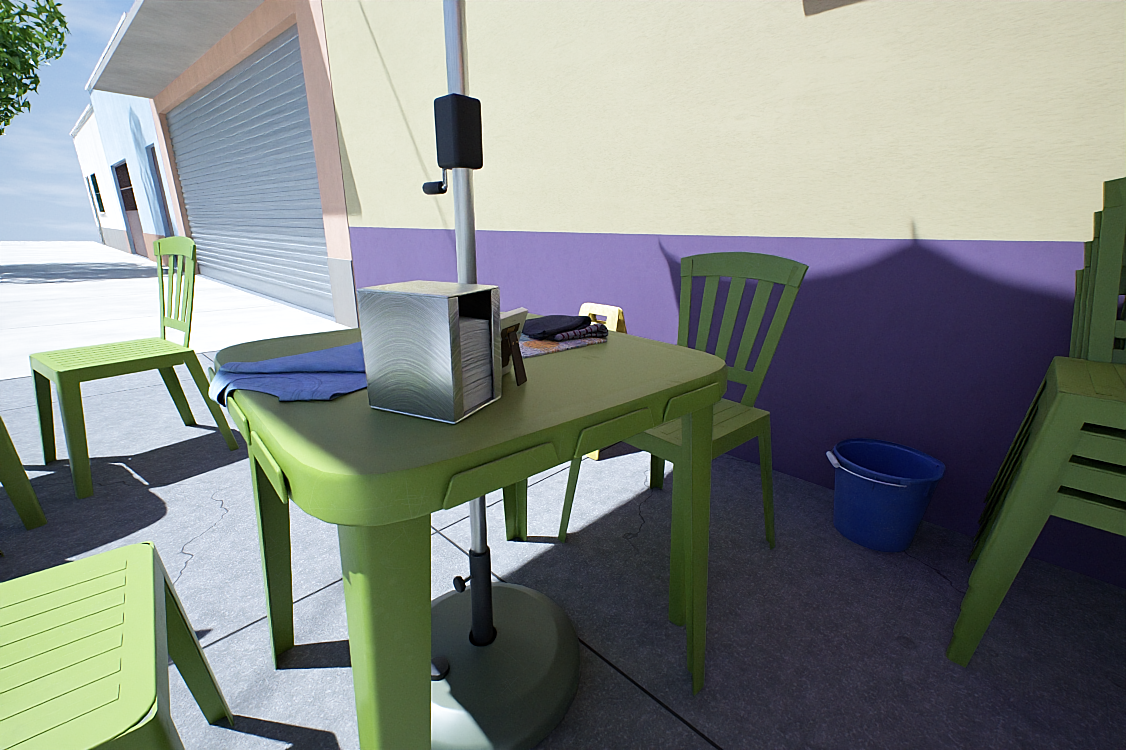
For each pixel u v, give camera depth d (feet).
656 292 7.090
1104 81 3.910
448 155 2.437
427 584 1.707
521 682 3.088
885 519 4.676
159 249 6.716
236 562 4.539
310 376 2.305
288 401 2.012
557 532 5.026
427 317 1.700
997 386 4.701
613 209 7.317
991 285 4.585
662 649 3.659
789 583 4.361
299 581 4.305
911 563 4.659
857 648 3.706
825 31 5.074
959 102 4.489
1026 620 4.018
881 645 3.738
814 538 5.001
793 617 3.983
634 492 5.805
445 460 1.527
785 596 4.207
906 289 5.032
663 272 6.943
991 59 4.301
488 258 9.594
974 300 4.688
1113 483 2.963
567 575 4.411
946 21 4.447
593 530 5.067
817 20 5.103
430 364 1.750
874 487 4.624
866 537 4.831
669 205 6.670
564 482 6.008
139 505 5.433
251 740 3.000
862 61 4.912
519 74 8.068
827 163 5.289
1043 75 4.116
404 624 1.675
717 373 2.527
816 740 3.041
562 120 7.644
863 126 5.008
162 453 6.641
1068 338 4.317
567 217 7.973
